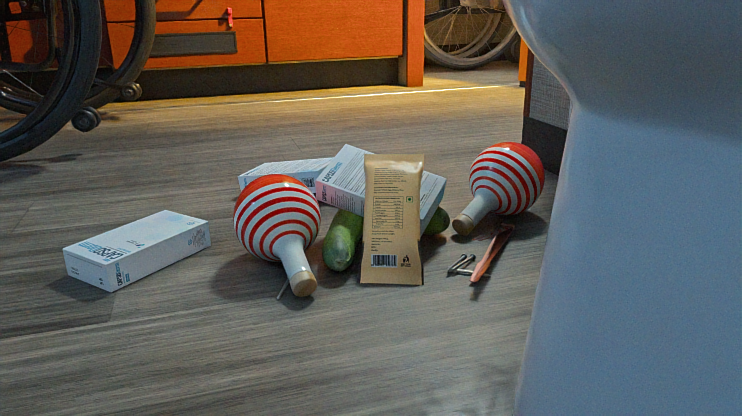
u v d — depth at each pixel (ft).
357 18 6.275
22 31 5.817
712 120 0.860
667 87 0.858
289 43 6.156
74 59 3.624
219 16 5.871
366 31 6.349
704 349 0.914
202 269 2.295
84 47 3.591
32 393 1.590
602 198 1.064
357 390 1.576
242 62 6.082
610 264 1.060
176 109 5.597
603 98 0.999
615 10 0.786
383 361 1.698
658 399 0.990
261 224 2.153
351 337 1.820
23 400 1.563
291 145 4.166
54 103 3.697
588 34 0.856
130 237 2.322
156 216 2.540
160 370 1.678
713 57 0.743
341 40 6.303
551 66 1.036
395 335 1.826
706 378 0.913
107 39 6.058
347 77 6.692
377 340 1.802
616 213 1.041
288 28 6.103
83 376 1.658
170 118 5.184
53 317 1.969
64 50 3.498
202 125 4.875
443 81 7.019
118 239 2.305
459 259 2.286
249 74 6.366
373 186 2.300
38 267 2.341
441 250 2.421
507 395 1.545
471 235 2.564
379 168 2.353
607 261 1.065
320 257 2.379
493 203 2.610
